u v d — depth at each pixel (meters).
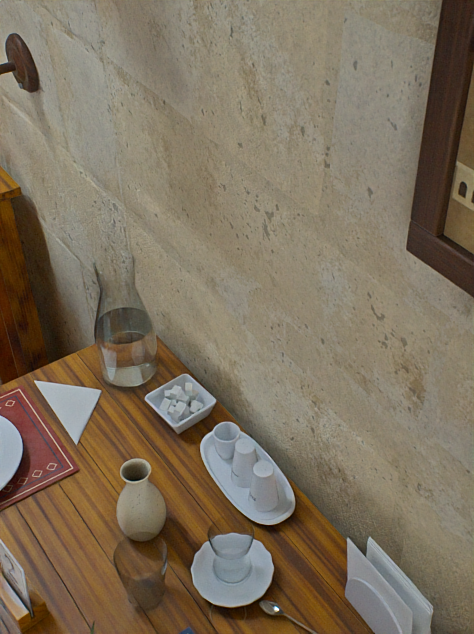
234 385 1.458
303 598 1.215
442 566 1.130
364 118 0.899
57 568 1.258
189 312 1.495
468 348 0.908
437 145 0.786
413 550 1.175
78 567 1.259
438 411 0.997
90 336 2.059
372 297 1.014
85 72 1.453
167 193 1.375
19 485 1.361
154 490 1.247
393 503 1.170
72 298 2.056
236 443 1.316
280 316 1.225
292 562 1.256
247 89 1.062
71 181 1.728
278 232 1.134
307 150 1.006
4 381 1.686
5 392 1.505
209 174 1.231
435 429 1.017
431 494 1.083
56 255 2.022
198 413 1.417
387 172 0.902
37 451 1.409
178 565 1.256
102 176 1.577
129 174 1.474
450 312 0.907
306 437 1.308
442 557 1.121
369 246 0.979
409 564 1.200
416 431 1.053
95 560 1.266
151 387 1.511
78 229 1.812
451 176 0.798
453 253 0.824
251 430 1.474
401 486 1.135
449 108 0.757
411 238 0.867
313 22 0.909
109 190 1.578
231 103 1.105
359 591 1.167
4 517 1.324
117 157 1.488
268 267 1.195
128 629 1.189
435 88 0.761
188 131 1.235
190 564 1.257
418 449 1.064
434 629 1.215
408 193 0.887
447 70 0.742
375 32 0.837
